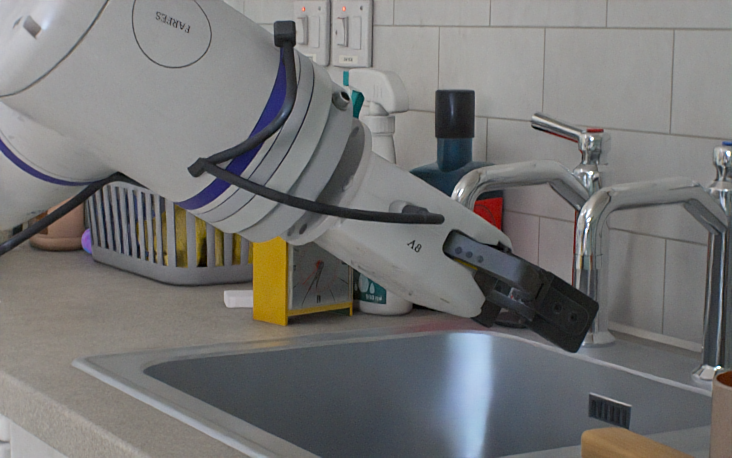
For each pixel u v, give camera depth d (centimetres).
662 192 130.7
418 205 82.8
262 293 162.7
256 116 77.9
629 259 159.8
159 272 185.8
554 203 169.7
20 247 214.2
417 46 190.7
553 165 147.6
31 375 136.2
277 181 79.3
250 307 171.1
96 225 200.0
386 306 166.7
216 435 116.4
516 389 155.5
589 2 163.1
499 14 176.4
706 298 136.7
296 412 150.5
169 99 76.0
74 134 77.4
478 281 95.3
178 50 75.8
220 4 79.1
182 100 76.2
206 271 184.1
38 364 140.7
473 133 171.7
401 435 156.7
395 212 81.4
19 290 179.6
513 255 86.1
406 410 156.9
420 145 191.2
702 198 132.9
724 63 147.1
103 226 198.0
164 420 121.4
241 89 77.5
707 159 149.6
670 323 155.1
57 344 149.6
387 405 155.7
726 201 134.3
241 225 81.3
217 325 160.4
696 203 132.9
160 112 76.1
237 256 191.5
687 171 152.0
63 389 131.2
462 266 84.1
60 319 162.3
